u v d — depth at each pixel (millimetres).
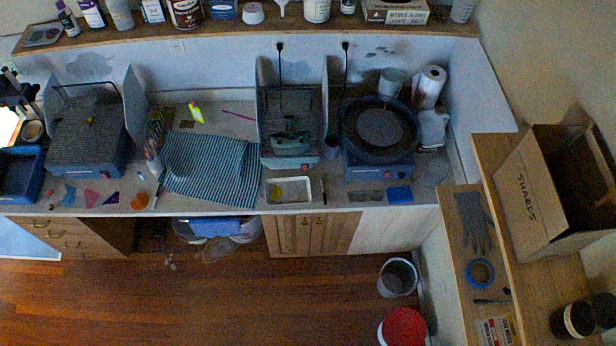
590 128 789
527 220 819
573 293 814
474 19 1426
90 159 1496
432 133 1588
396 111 1663
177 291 2207
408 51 1657
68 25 1245
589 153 791
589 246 833
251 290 2227
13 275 2186
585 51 820
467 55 1504
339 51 1648
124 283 2215
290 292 2227
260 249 2366
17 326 2012
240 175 1643
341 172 1680
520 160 847
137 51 1569
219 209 1574
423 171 1691
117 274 2243
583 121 854
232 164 1687
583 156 812
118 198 1587
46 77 1641
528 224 814
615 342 705
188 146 1733
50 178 1630
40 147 1580
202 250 2351
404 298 2214
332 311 2171
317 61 1696
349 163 1548
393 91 1550
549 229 727
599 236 724
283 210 1580
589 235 693
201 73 1721
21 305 2086
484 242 1243
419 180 1666
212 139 1756
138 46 1545
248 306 2176
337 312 2168
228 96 1854
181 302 2173
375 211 1687
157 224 2434
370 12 1296
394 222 1820
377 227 1867
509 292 1148
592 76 805
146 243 2361
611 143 755
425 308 2101
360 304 2195
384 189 1639
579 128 807
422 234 2006
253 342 2067
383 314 2163
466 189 1352
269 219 1709
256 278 2267
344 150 1604
